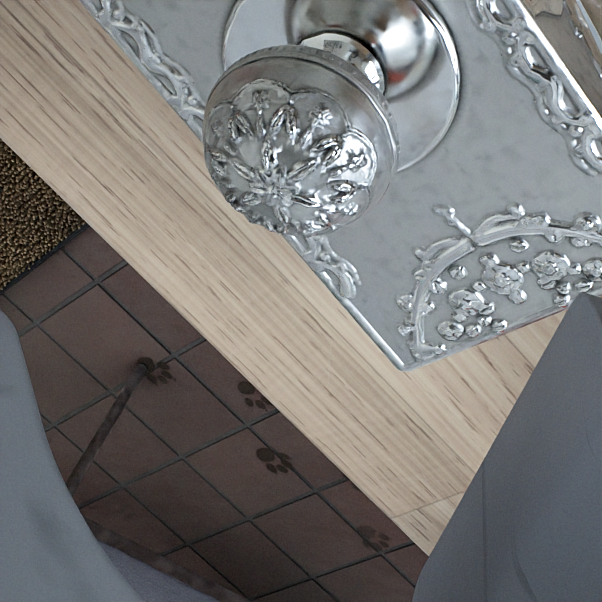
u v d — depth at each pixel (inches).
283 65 8.16
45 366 71.74
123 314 66.68
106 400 72.07
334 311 13.06
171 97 10.18
